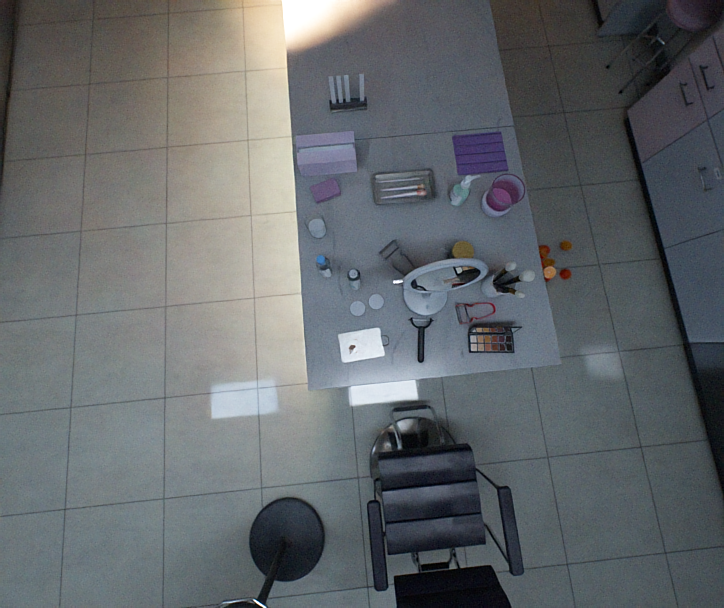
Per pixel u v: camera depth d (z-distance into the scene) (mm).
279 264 2037
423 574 1250
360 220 1117
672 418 1882
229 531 1774
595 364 1935
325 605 1714
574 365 1933
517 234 1110
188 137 2190
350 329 1052
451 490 1377
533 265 1091
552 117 2223
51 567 1742
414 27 1255
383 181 1132
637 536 1775
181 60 2295
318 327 1053
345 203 1128
